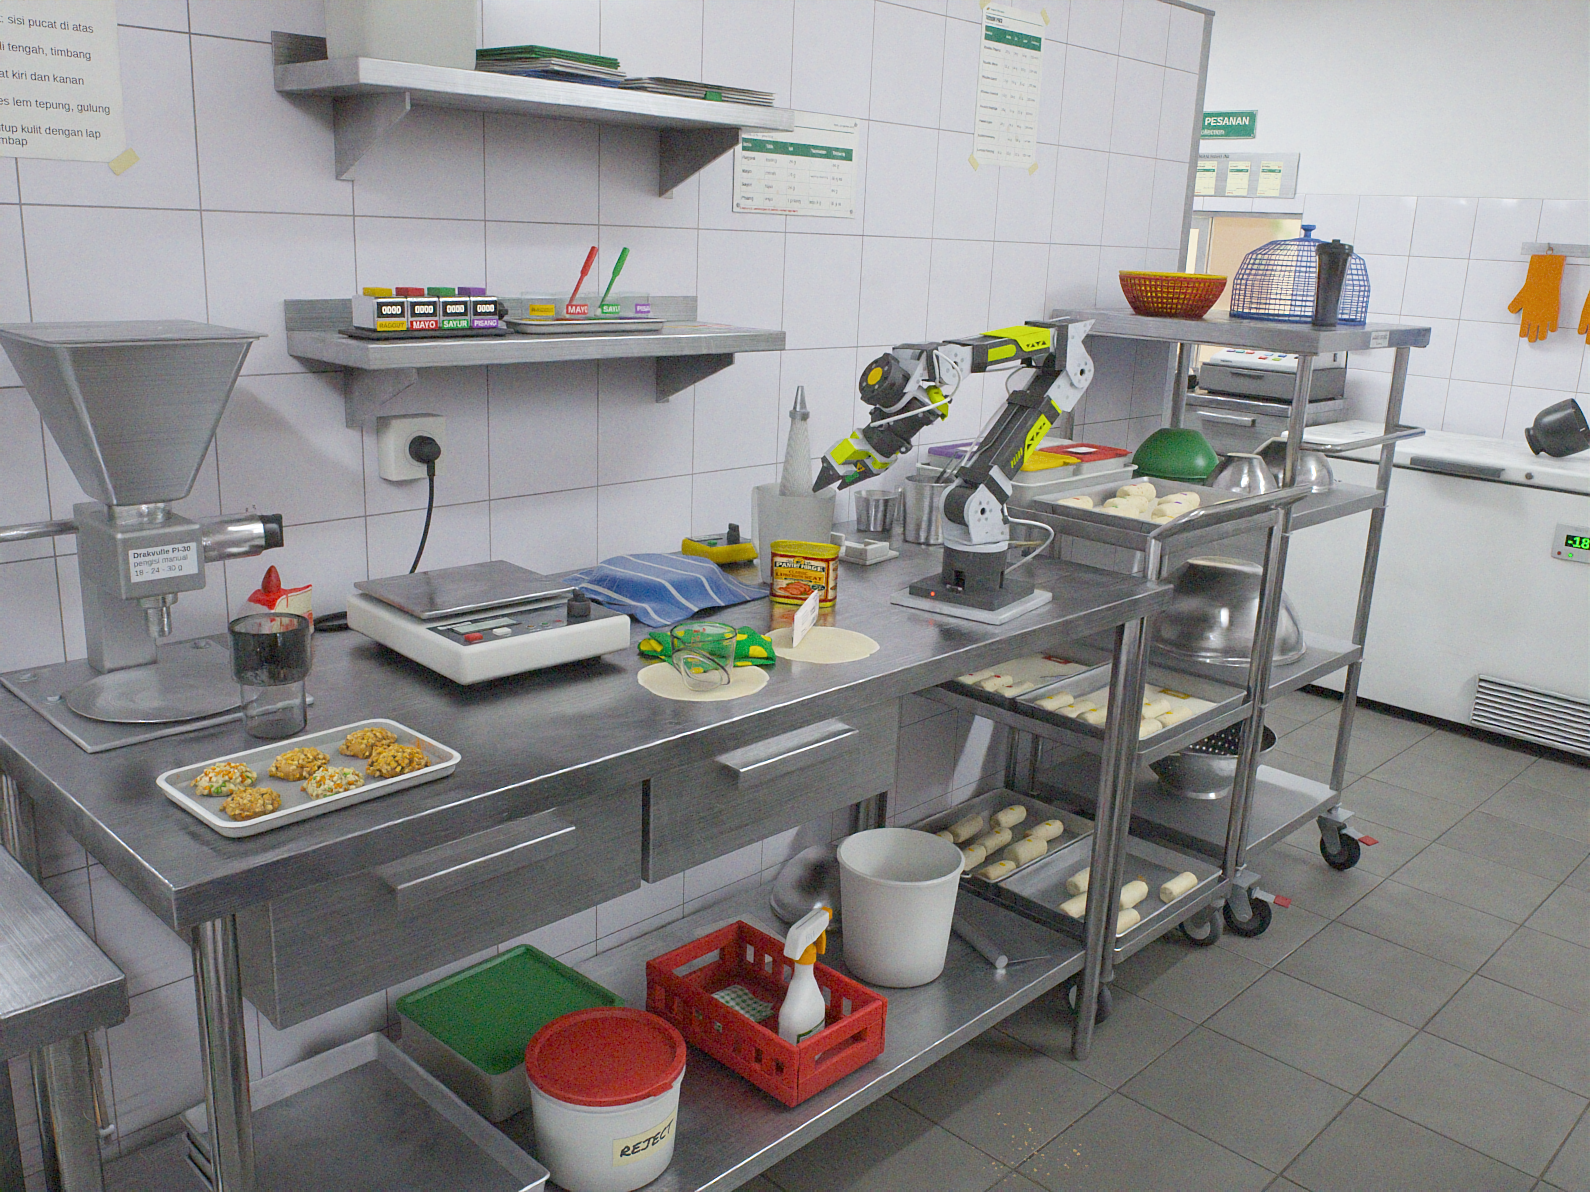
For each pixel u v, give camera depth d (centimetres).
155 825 119.4
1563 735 391.9
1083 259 298.5
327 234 174.3
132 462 139.4
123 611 153.5
